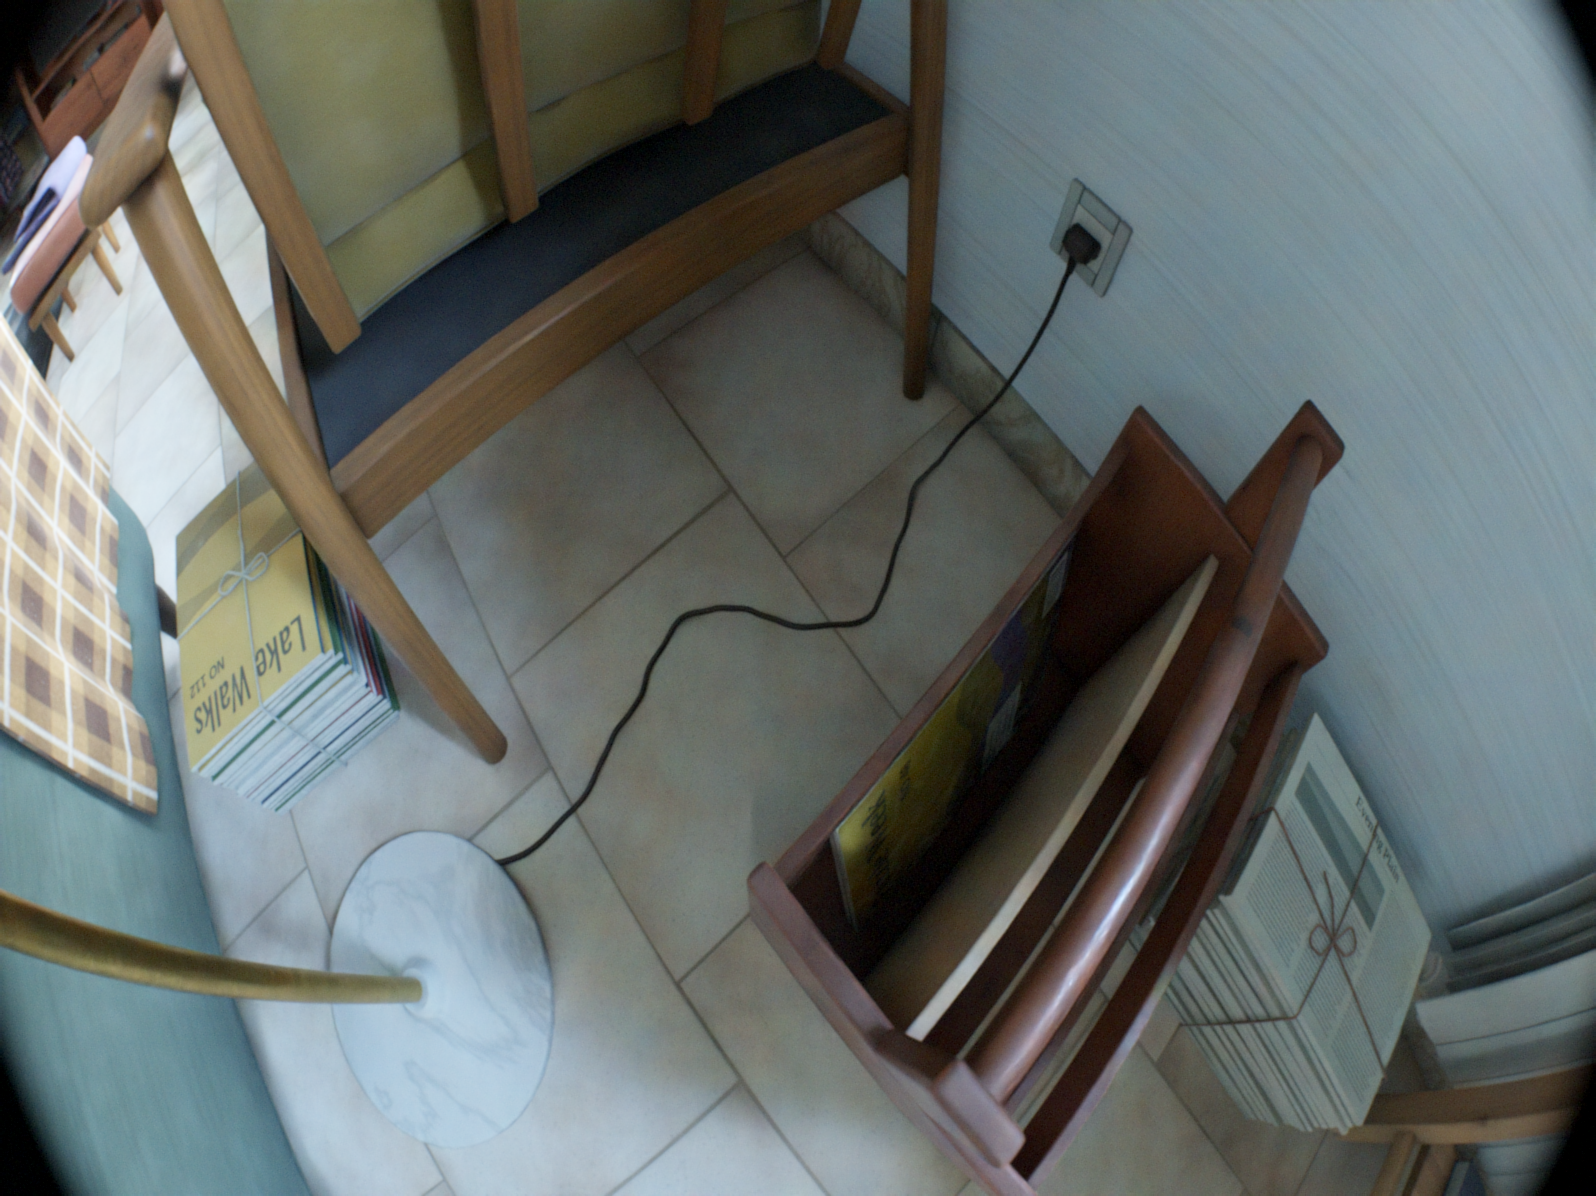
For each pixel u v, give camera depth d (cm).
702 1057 53.7
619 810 62.3
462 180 41.3
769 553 74.8
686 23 44.6
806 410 83.2
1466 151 21.9
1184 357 54.7
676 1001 55.6
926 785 48.0
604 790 62.9
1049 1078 54.1
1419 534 38.2
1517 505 27.7
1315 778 47.1
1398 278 31.9
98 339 85.3
